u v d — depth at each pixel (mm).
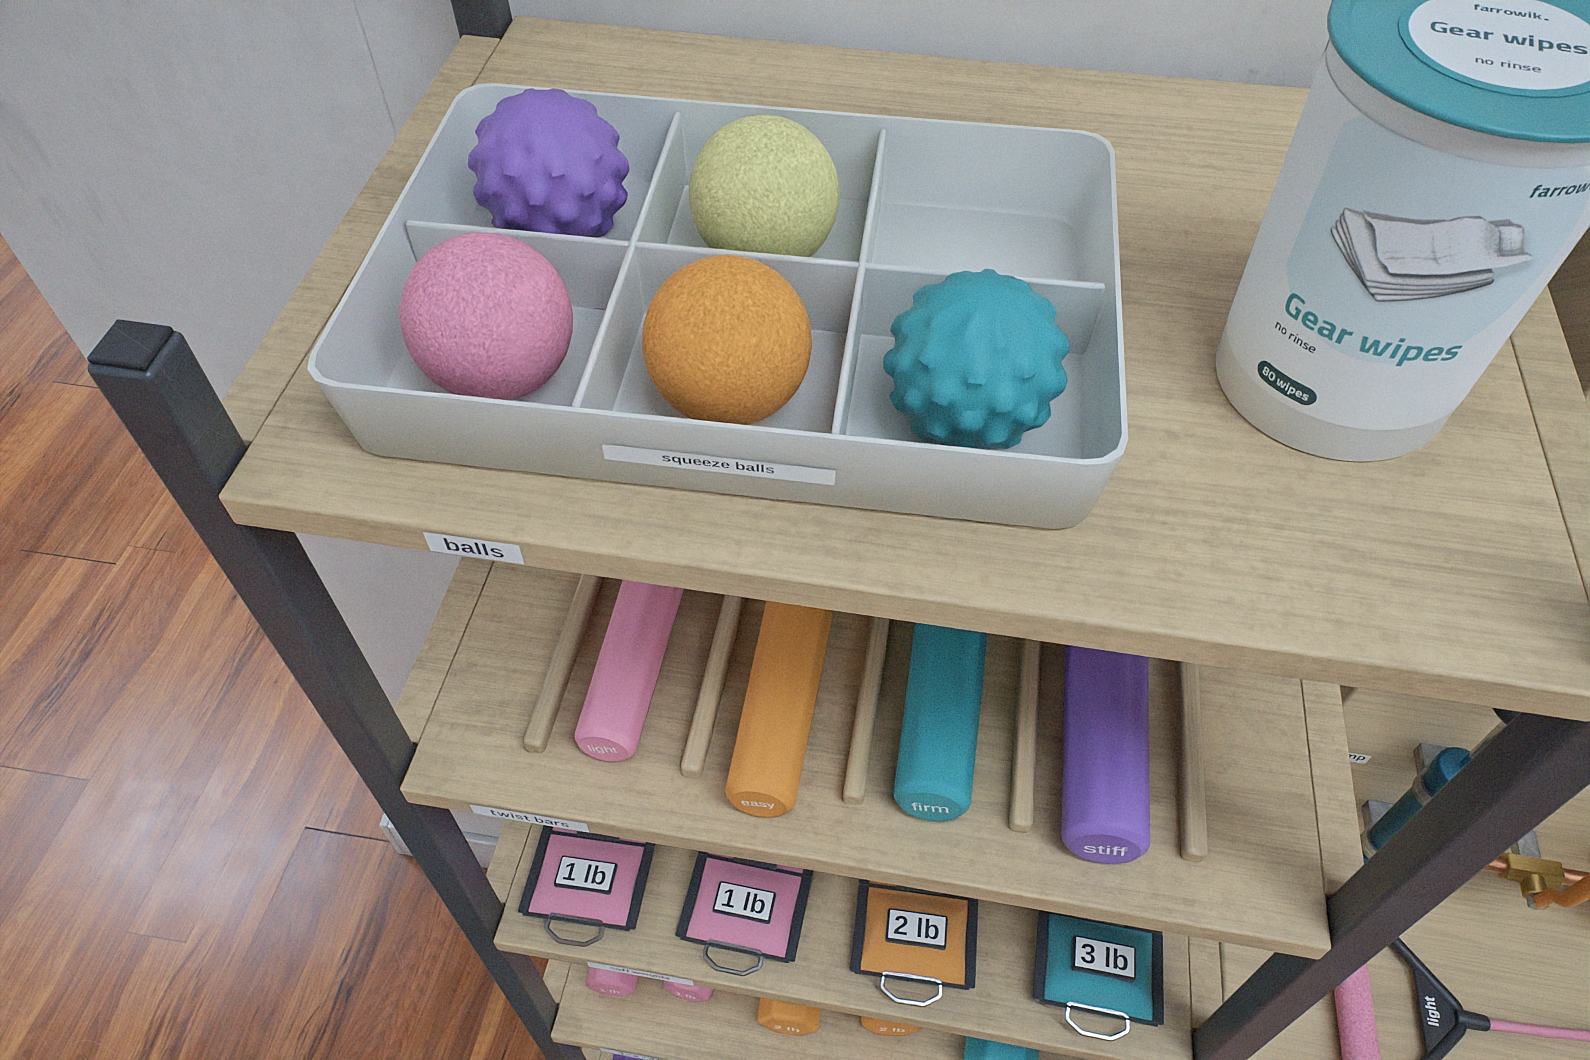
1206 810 645
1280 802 648
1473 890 1006
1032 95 616
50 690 2042
